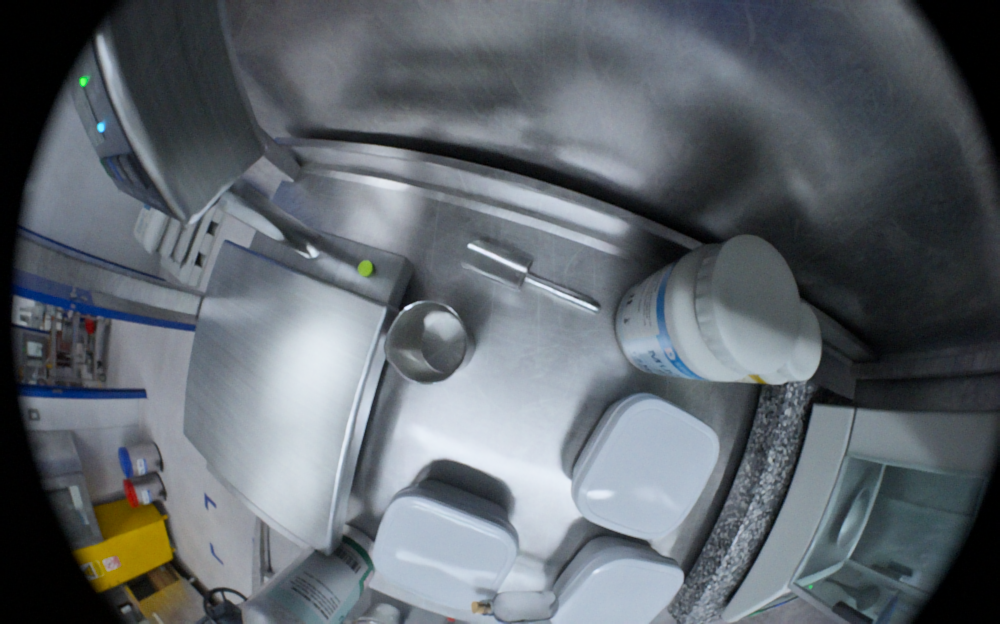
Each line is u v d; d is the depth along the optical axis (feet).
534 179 0.970
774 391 0.925
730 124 0.477
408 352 0.934
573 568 0.861
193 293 0.755
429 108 0.776
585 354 1.072
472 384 1.048
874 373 0.860
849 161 0.330
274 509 0.680
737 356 0.506
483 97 0.687
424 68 0.608
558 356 1.070
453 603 0.696
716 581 0.715
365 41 0.512
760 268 0.541
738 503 0.852
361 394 0.774
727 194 0.698
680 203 0.846
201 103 0.165
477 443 1.013
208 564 2.820
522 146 0.863
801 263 0.778
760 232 0.769
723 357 0.539
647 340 0.814
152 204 0.209
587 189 0.982
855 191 0.379
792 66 0.255
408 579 0.708
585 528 0.959
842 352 1.053
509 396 1.044
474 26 0.455
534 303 1.099
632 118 0.603
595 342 1.080
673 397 1.049
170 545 2.641
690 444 0.803
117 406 2.351
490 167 0.976
